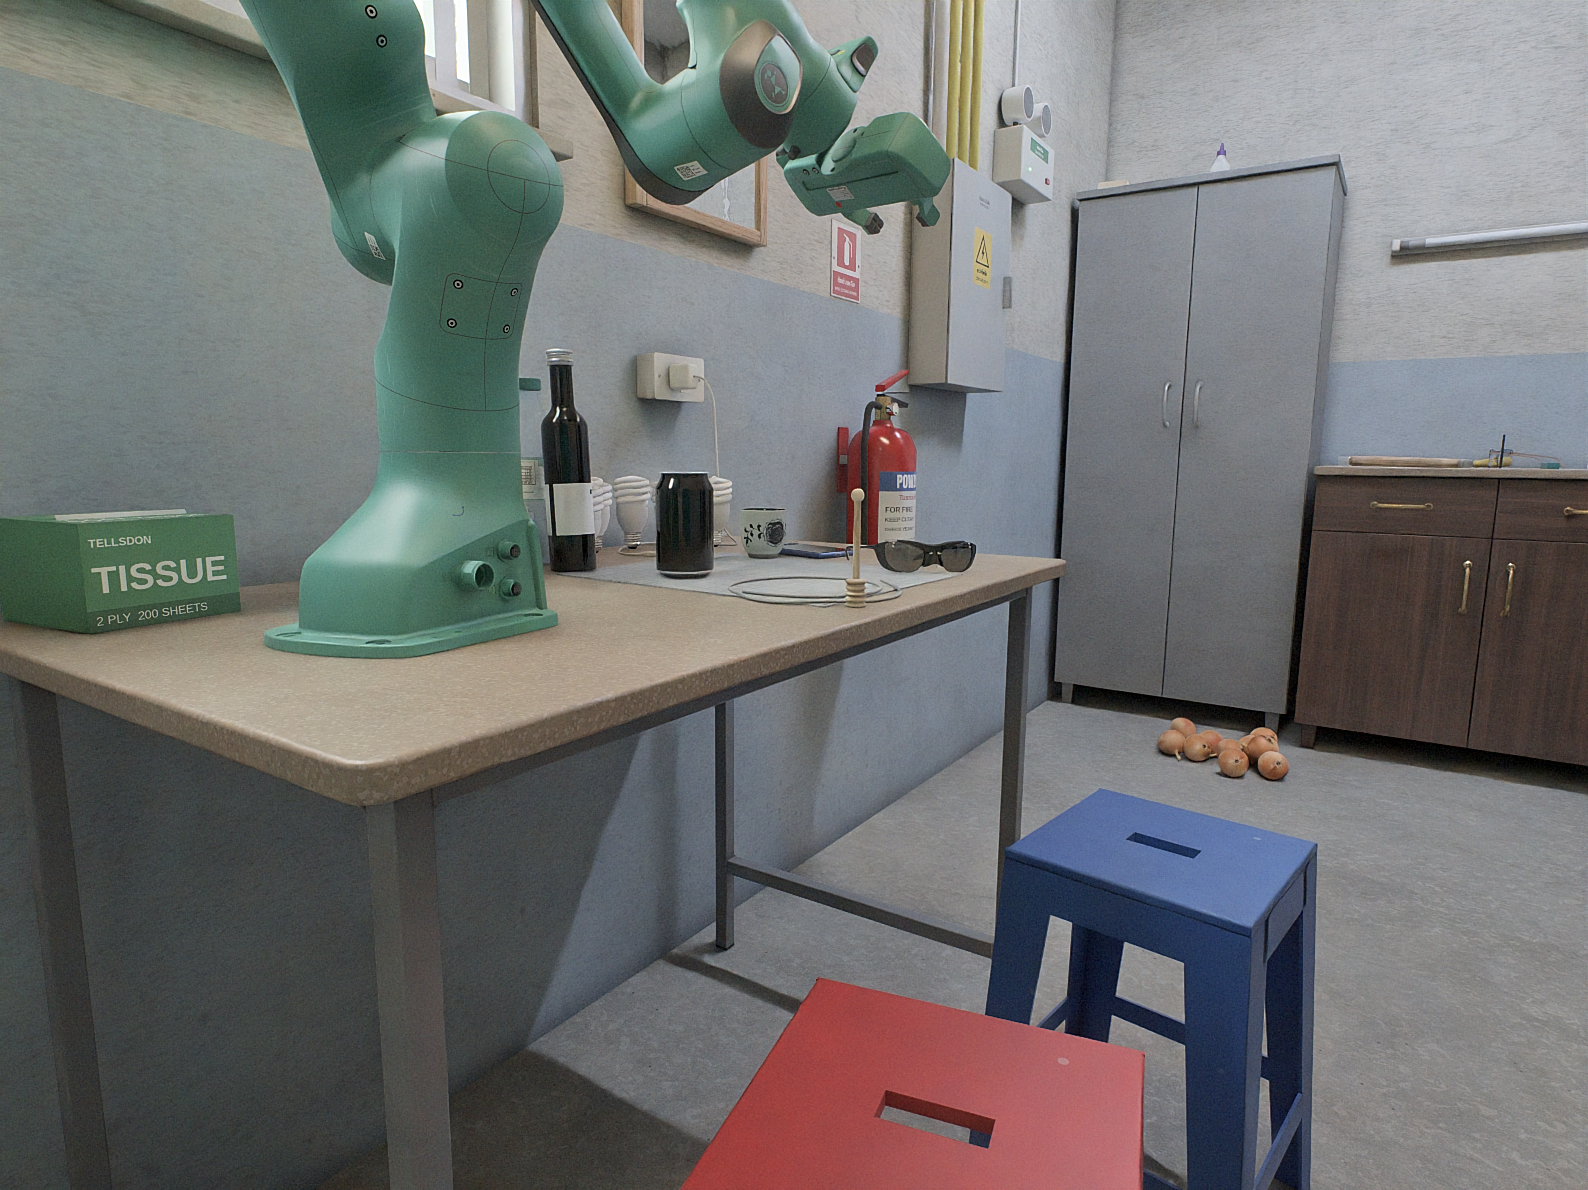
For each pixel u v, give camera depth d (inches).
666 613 32.24
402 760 16.99
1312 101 118.23
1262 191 108.53
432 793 19.32
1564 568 94.92
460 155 24.64
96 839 34.81
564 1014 56.43
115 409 34.07
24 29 30.93
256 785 39.62
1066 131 117.20
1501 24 107.17
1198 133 125.87
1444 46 110.27
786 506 71.71
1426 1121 48.66
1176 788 97.29
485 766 18.57
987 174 97.92
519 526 29.31
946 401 94.48
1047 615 128.55
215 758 38.12
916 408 88.92
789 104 31.93
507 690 21.66
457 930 49.15
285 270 38.69
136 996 36.45
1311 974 41.61
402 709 19.99
